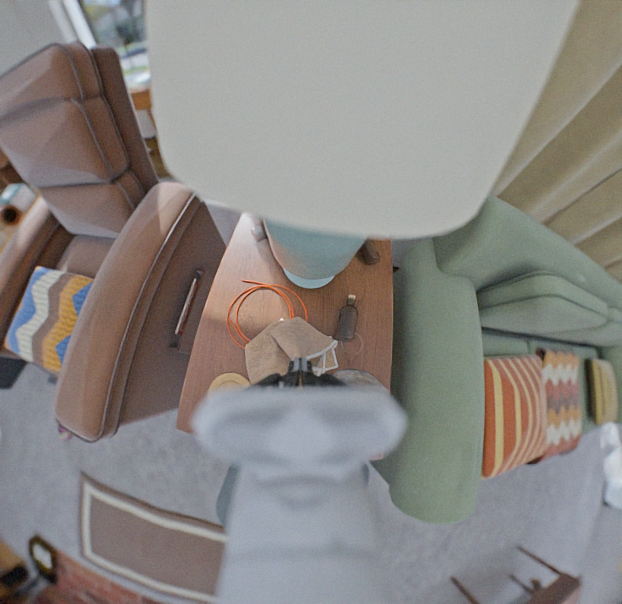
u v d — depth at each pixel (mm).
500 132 62
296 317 401
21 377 540
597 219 366
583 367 666
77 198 351
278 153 69
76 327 287
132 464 593
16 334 256
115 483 527
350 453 71
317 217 93
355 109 54
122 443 620
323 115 56
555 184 349
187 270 578
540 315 365
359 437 67
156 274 405
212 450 63
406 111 53
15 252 295
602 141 195
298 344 293
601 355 718
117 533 411
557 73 137
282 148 68
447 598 441
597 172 261
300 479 68
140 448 636
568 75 127
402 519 678
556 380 582
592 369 600
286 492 62
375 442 69
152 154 1123
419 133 60
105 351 289
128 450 615
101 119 234
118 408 294
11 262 283
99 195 357
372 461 586
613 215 317
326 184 79
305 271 320
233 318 399
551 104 183
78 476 473
